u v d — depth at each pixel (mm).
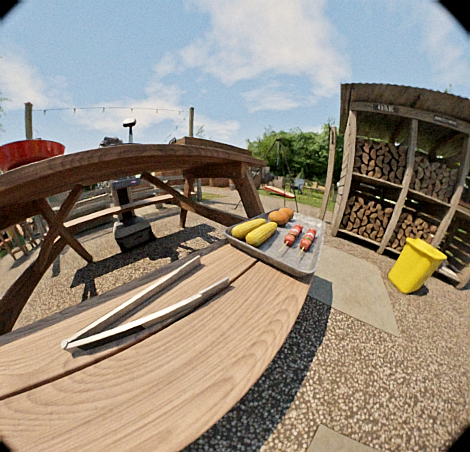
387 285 454
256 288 212
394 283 428
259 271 255
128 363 68
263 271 254
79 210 1110
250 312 166
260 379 241
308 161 23235
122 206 922
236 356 103
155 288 180
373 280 547
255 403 159
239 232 343
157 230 1426
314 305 526
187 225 1584
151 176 533
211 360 97
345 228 1209
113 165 243
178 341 115
